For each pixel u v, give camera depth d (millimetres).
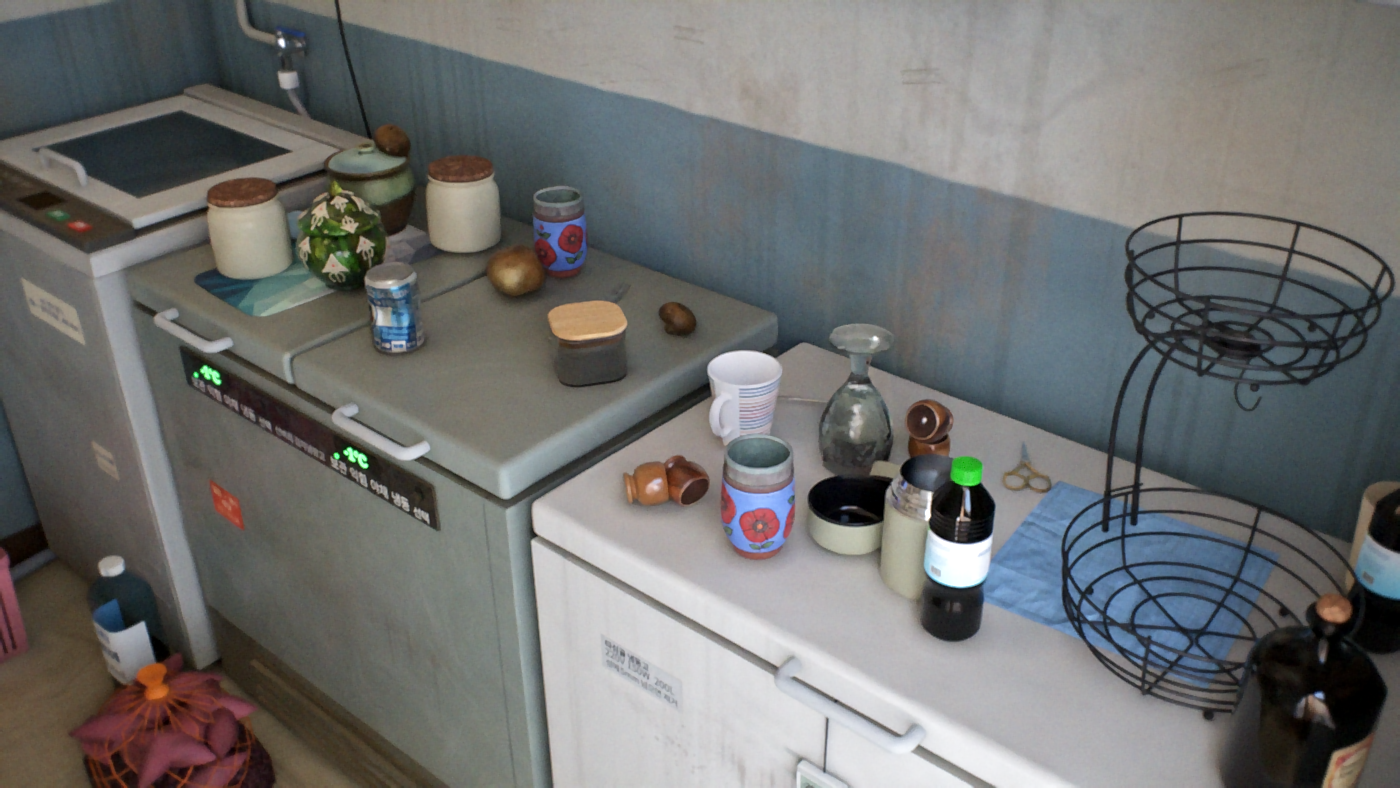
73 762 2352
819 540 1470
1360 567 1294
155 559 2423
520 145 2276
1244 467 1608
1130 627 1356
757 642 1378
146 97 2745
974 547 1271
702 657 1454
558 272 2034
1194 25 1439
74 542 2709
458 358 1818
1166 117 1500
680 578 1436
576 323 1735
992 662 1312
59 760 2357
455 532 1709
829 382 1810
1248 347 1182
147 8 2686
